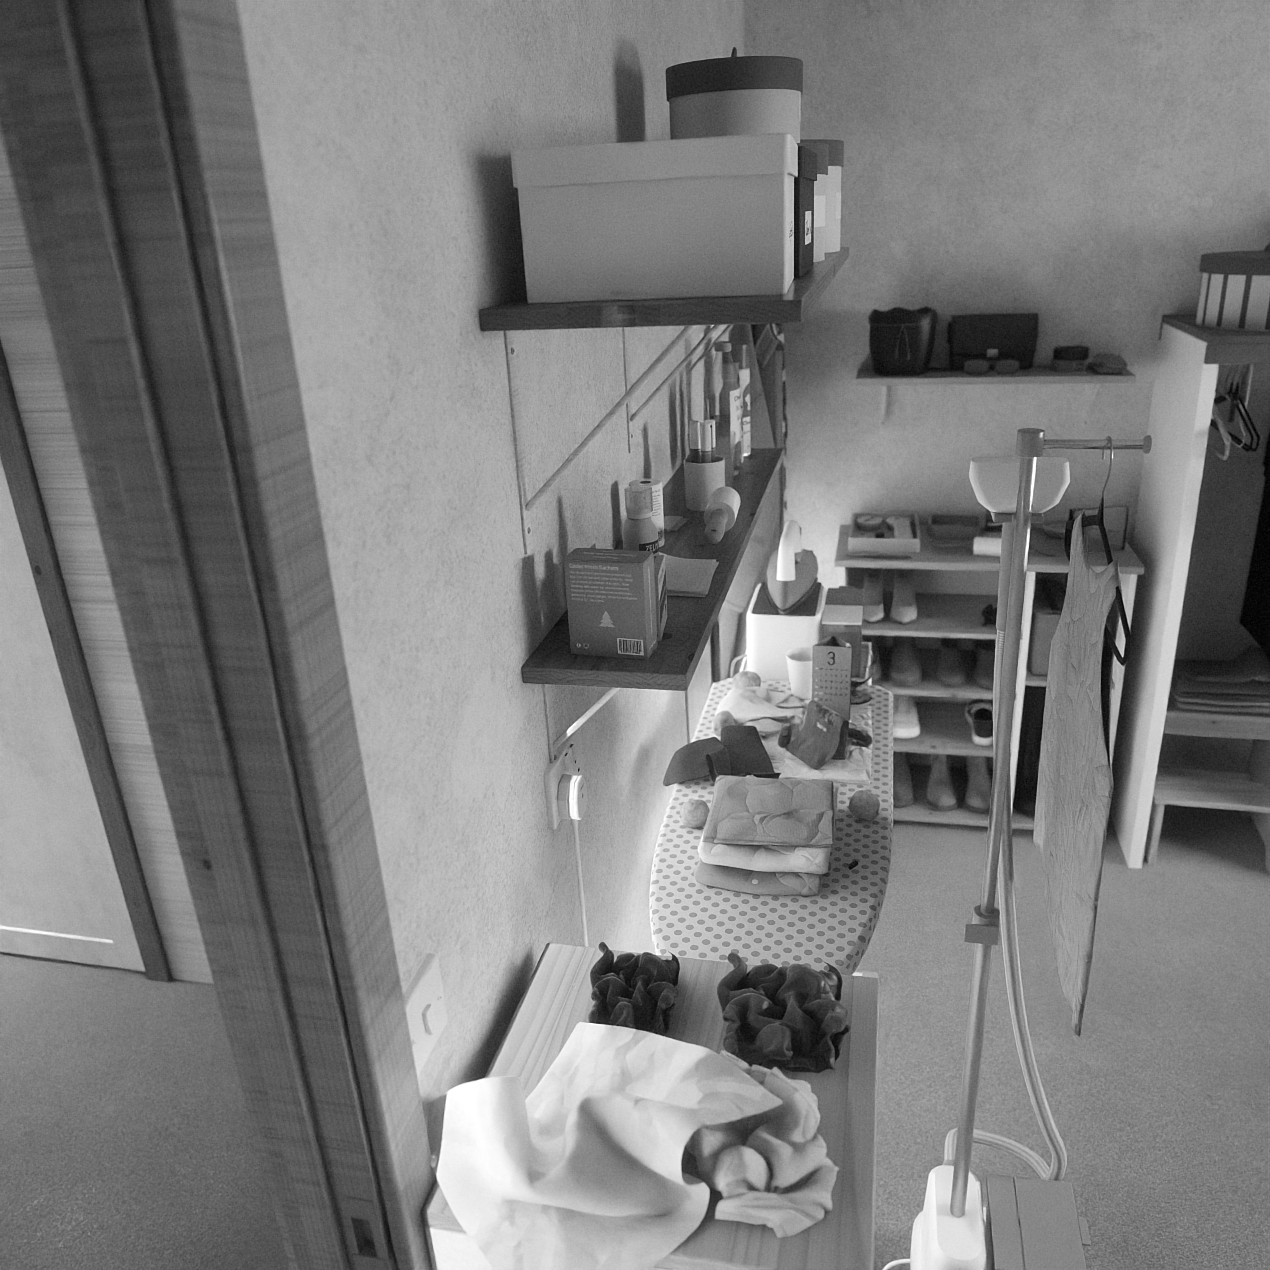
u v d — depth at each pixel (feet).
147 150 1.961
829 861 5.285
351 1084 2.821
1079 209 9.282
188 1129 7.558
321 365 2.533
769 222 3.362
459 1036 3.569
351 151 2.631
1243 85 8.665
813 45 9.250
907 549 9.774
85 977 9.182
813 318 10.132
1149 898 9.498
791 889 4.997
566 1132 3.144
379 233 2.794
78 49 1.907
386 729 2.949
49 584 7.697
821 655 6.561
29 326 6.985
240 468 2.199
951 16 8.939
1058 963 4.582
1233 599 10.264
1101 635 3.951
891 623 10.095
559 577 4.504
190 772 2.471
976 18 8.904
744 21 9.296
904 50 9.112
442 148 3.164
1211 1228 6.434
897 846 10.474
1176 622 8.978
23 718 8.377
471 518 3.507
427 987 3.215
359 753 2.675
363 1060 2.803
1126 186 9.134
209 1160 7.294
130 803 8.434
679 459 7.073
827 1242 2.979
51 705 8.222
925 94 9.205
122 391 2.123
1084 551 4.375
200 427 2.160
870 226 9.711
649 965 3.928
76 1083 8.018
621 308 3.388
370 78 2.710
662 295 3.503
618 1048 3.540
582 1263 2.962
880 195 9.593
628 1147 3.107
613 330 5.237
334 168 2.554
